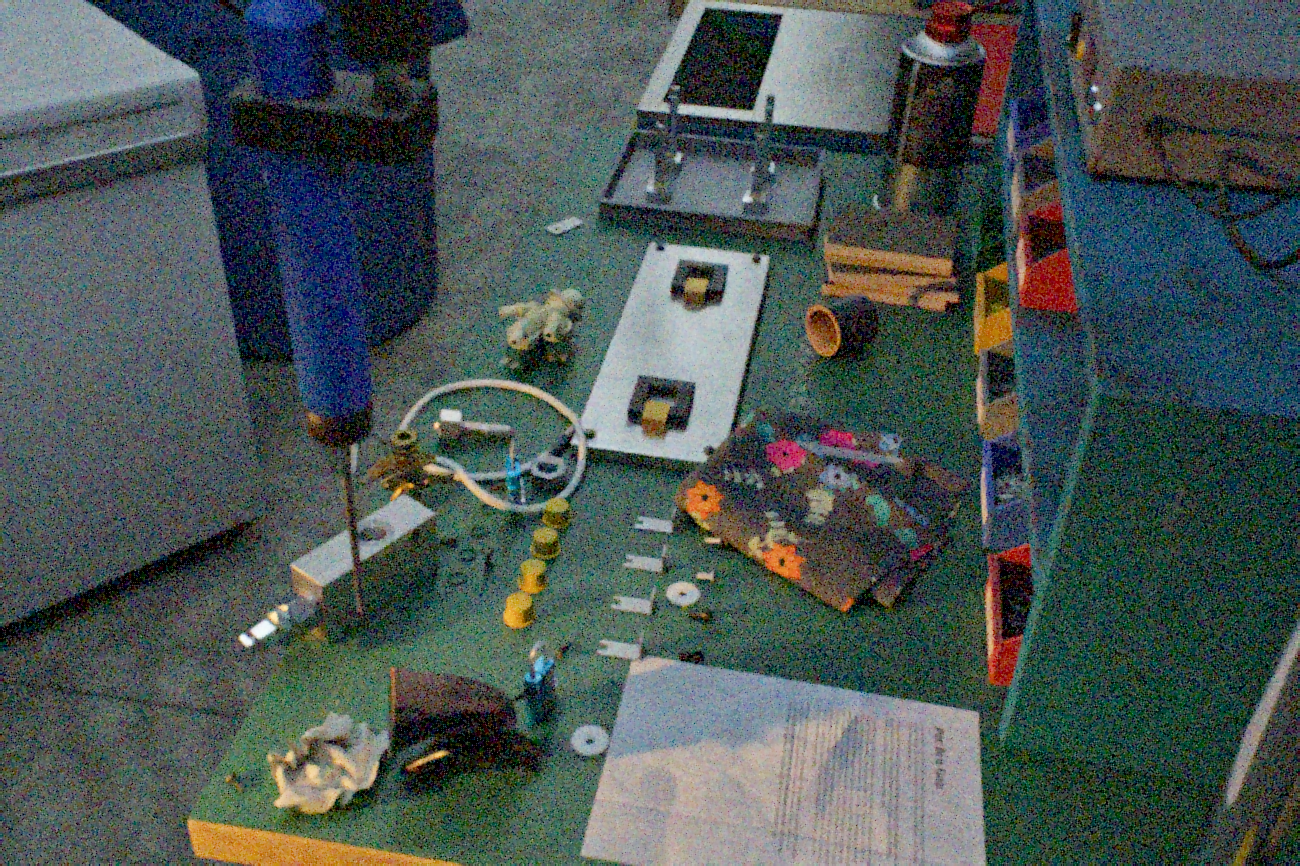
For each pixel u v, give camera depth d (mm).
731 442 1153
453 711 836
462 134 3889
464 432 1189
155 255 1974
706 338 1334
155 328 2029
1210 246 906
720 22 2195
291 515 2439
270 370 2832
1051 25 1268
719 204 1614
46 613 2220
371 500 2482
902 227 1445
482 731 851
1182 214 945
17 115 1731
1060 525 814
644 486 1155
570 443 1204
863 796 888
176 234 1980
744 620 1021
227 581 2291
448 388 1260
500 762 874
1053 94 1127
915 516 1114
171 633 2187
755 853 849
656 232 1554
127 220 1921
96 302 1948
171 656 2145
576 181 1661
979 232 1486
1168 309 835
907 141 1541
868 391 1290
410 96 590
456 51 4438
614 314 1396
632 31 4662
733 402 1241
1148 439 767
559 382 1286
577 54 4460
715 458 1134
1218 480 774
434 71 4284
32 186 1799
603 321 1384
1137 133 962
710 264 1440
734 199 1627
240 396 2188
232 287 2755
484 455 1185
